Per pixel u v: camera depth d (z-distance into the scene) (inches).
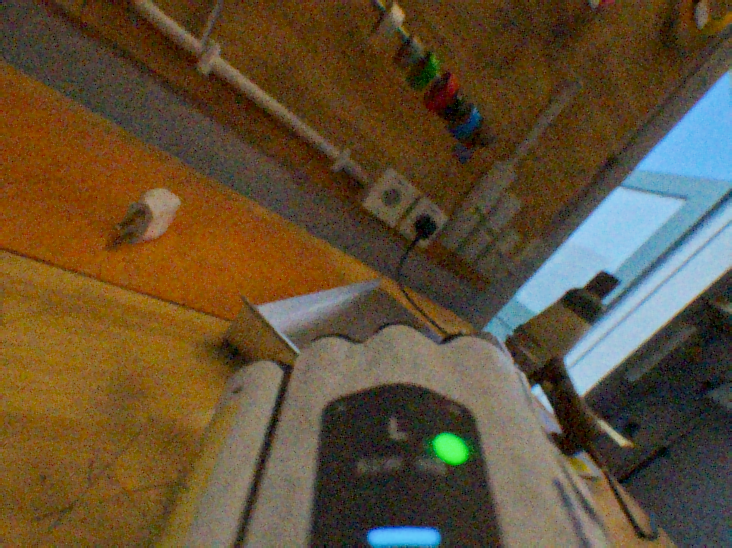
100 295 6.51
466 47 19.39
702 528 64.52
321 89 18.01
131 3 13.56
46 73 14.61
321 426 2.15
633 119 26.82
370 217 23.48
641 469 68.92
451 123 19.93
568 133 25.35
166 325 6.96
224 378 6.77
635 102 25.94
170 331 6.89
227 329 8.12
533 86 22.21
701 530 64.51
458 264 29.03
